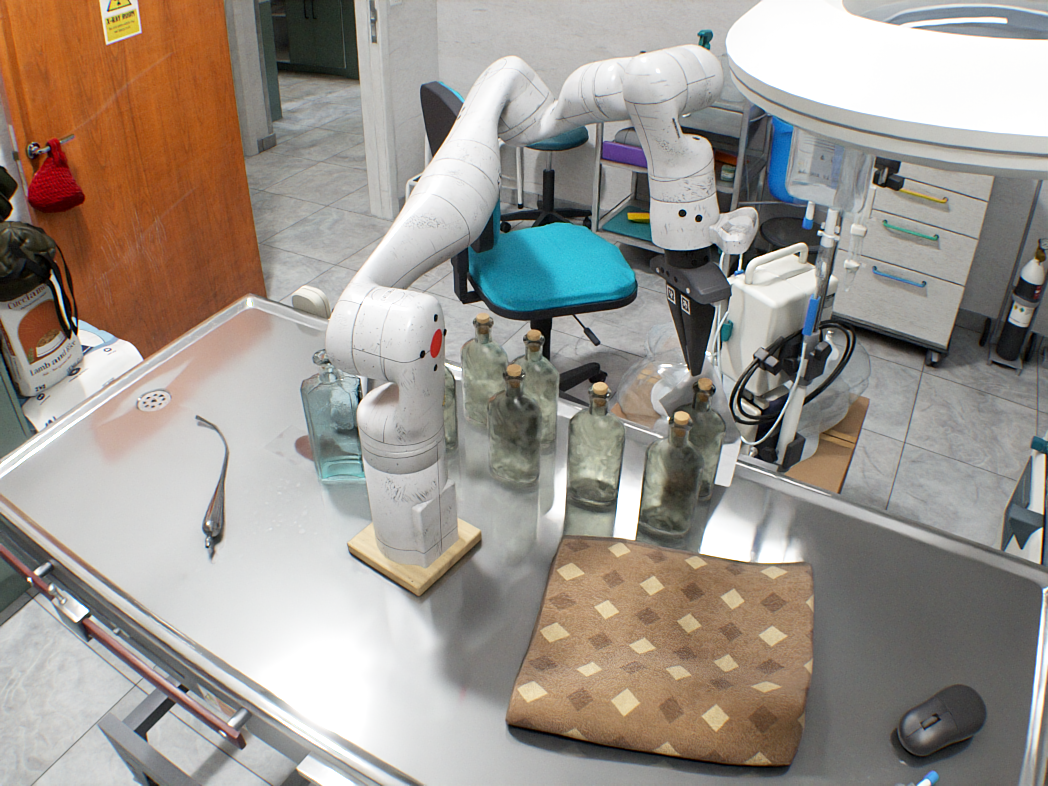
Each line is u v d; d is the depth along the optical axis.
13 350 1.879
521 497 1.062
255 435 1.160
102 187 2.407
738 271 1.226
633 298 2.302
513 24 3.645
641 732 0.751
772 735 0.730
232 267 3.095
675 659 0.820
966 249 2.697
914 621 0.884
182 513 1.027
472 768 0.752
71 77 2.151
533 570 0.962
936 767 0.726
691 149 0.791
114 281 2.574
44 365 1.962
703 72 0.760
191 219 2.819
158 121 2.531
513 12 3.609
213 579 0.939
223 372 1.287
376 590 0.934
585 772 0.749
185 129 2.653
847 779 0.727
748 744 0.733
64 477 1.076
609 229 3.475
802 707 0.730
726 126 2.928
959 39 0.236
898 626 0.879
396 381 0.788
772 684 0.770
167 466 1.102
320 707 0.803
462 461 1.118
